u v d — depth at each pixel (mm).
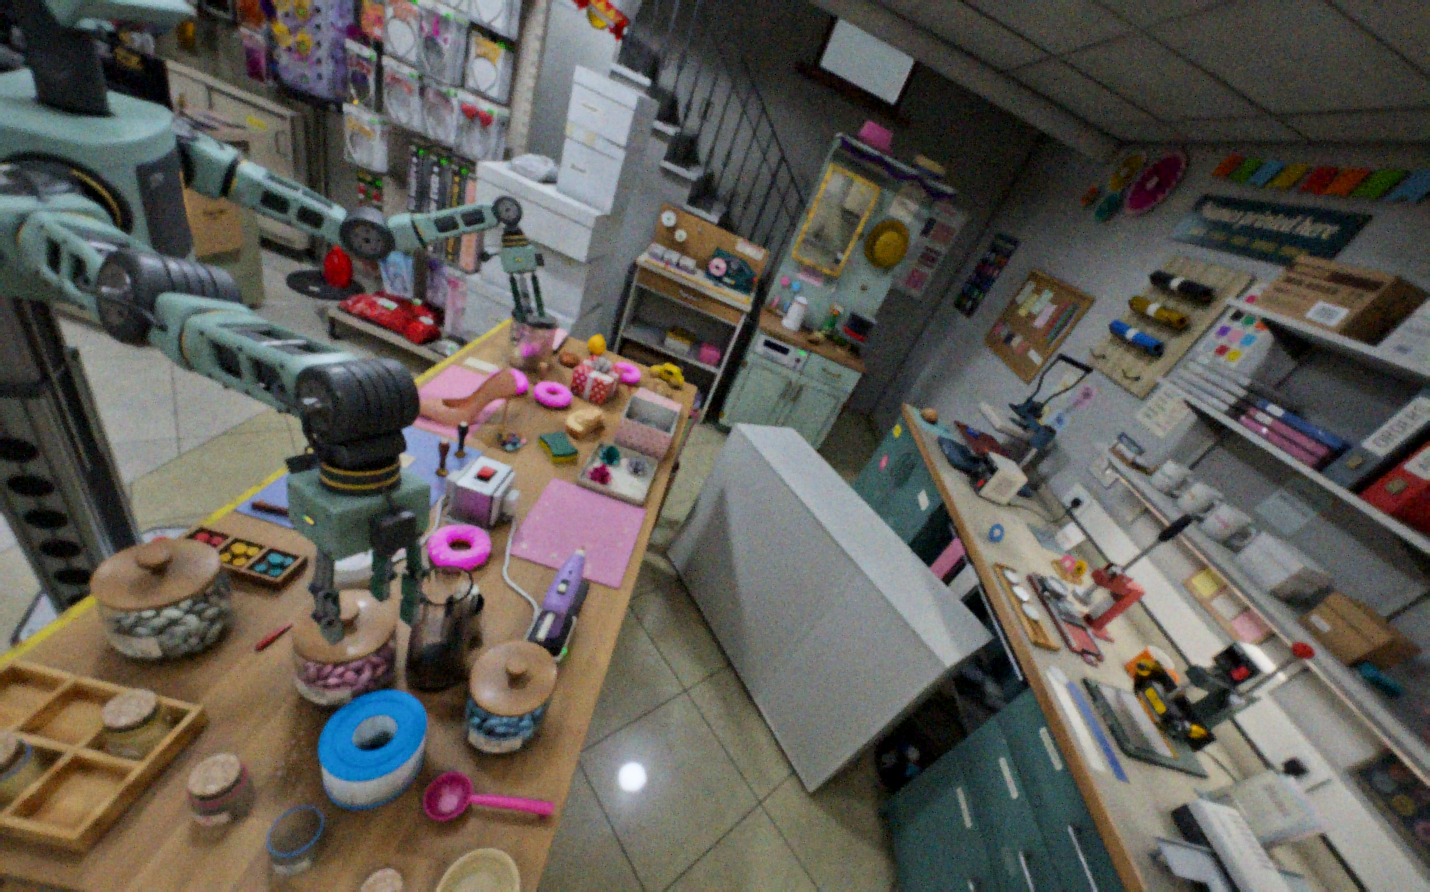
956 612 1628
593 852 1385
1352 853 1076
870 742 1667
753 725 1876
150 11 673
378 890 538
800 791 1746
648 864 1412
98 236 578
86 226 569
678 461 2316
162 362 2129
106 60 1718
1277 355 1622
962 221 3929
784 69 3485
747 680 1961
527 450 1235
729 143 3745
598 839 1413
